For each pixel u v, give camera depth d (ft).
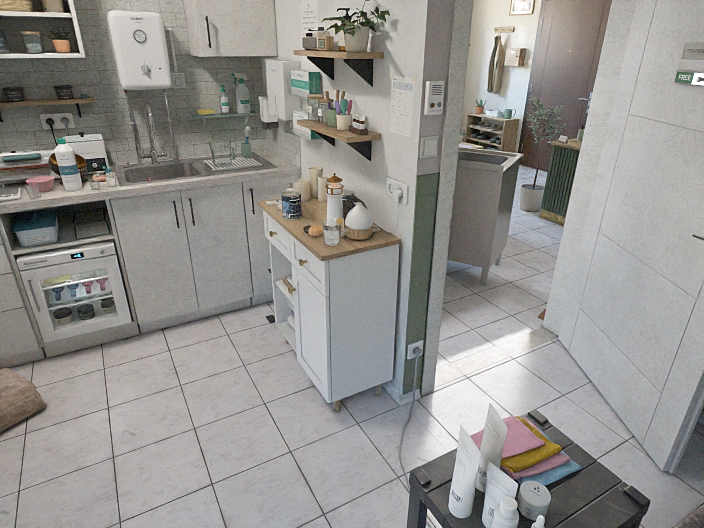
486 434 3.078
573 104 18.782
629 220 6.732
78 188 7.547
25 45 7.792
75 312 8.631
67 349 8.418
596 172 7.656
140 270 8.315
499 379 7.861
